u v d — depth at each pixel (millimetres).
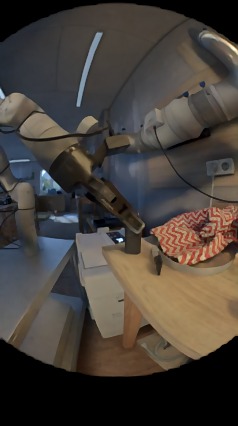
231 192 352
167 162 727
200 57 223
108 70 964
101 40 448
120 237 582
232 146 312
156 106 746
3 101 103
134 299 96
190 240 208
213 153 415
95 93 1436
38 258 366
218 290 63
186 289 88
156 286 107
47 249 459
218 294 57
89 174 154
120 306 307
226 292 52
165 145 554
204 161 470
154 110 425
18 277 214
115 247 229
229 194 362
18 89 834
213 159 420
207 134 416
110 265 179
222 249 135
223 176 378
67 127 2457
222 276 82
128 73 1023
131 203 1261
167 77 566
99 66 879
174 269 135
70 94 1365
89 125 148
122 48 587
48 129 144
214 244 133
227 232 170
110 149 181
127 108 1243
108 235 613
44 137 139
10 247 380
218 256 129
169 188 745
